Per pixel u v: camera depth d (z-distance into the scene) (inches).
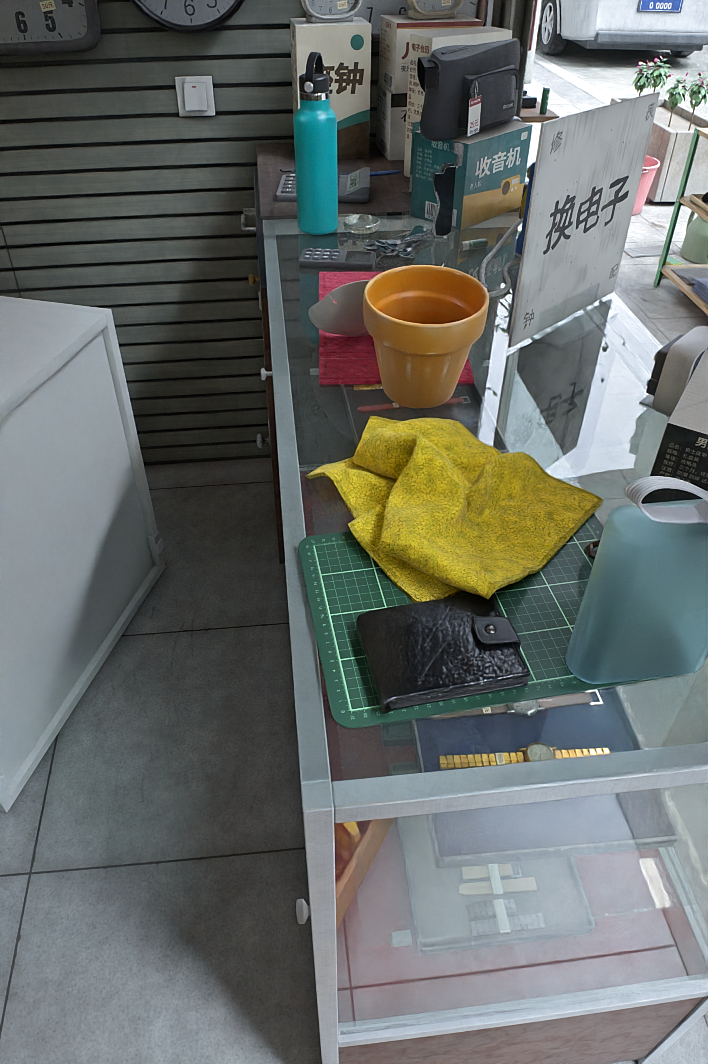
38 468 57.90
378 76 69.80
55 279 79.04
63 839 58.84
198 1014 49.61
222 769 63.68
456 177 51.68
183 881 56.45
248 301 83.11
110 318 62.67
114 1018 49.35
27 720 62.37
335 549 28.16
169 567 82.23
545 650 24.52
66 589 64.83
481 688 23.13
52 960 52.05
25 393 53.65
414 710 22.75
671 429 26.78
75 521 64.34
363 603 26.09
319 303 37.54
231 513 89.17
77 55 65.96
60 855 57.85
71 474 62.48
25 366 55.22
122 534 72.86
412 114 60.10
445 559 25.55
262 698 69.23
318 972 28.98
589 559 27.78
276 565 82.53
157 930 53.72
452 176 49.86
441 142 51.15
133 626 75.77
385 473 30.22
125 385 67.05
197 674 71.27
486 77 49.23
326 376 37.64
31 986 50.74
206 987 50.89
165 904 55.13
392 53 62.23
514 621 25.47
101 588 70.72
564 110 248.79
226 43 66.70
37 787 62.23
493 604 25.17
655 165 165.70
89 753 64.74
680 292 137.54
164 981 51.14
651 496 28.75
